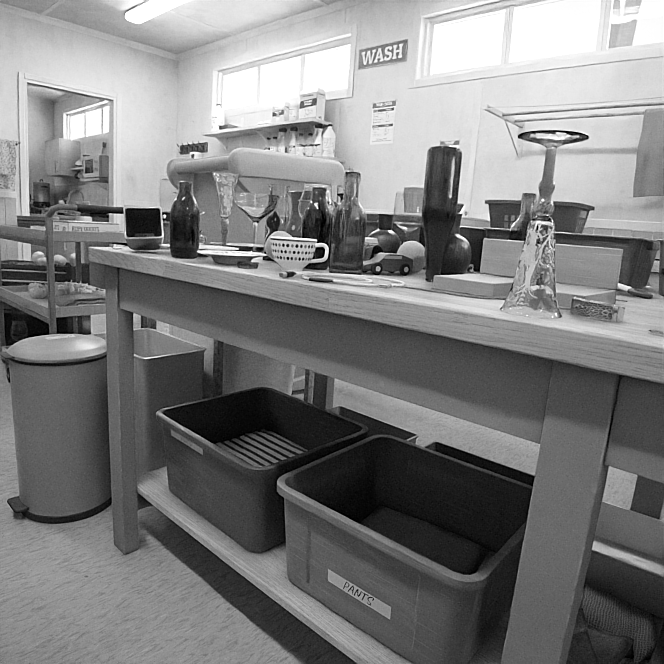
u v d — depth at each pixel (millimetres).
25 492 1535
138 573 1354
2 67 4162
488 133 3160
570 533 574
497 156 3138
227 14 4142
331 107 3987
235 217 2714
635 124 2611
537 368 588
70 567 1351
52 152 7122
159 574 1357
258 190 2506
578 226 2542
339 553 962
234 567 1130
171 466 1366
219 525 1238
